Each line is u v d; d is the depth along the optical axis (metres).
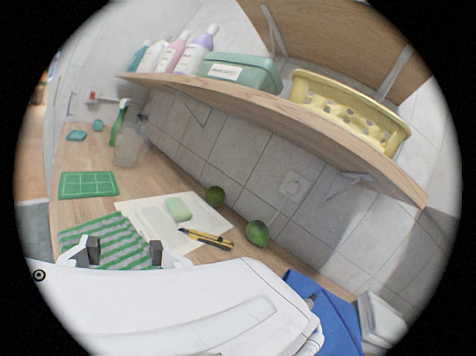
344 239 0.391
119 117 0.491
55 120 0.550
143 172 0.490
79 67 0.474
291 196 0.461
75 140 0.381
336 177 0.396
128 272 0.058
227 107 0.380
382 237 0.324
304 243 0.458
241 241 0.425
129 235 0.239
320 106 0.167
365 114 0.136
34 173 0.680
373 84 0.269
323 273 0.426
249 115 0.343
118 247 0.203
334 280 0.406
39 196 0.622
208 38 0.295
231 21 0.488
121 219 0.254
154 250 0.098
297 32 0.259
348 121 0.357
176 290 0.061
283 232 0.491
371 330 0.141
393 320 0.145
